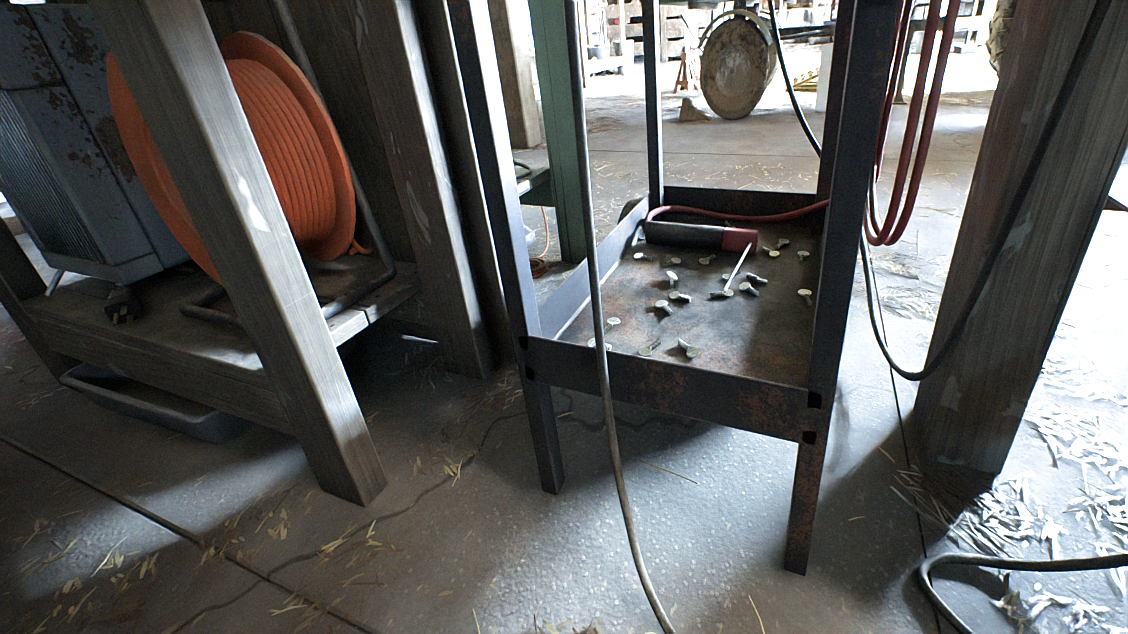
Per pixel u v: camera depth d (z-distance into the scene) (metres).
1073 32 0.367
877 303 0.880
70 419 0.738
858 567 0.466
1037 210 0.424
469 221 0.690
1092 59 0.370
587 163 0.338
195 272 0.770
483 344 0.741
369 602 0.467
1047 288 0.447
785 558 0.460
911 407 0.647
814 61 5.281
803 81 3.288
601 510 0.539
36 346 0.773
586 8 5.106
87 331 0.659
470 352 0.734
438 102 0.622
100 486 0.618
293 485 0.598
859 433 0.613
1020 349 0.478
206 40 0.369
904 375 0.606
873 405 0.654
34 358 0.901
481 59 0.359
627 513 0.435
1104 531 0.481
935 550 0.475
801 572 0.460
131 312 0.633
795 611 0.435
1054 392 0.654
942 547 0.478
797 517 0.431
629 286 0.651
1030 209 0.426
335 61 0.658
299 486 0.596
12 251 0.705
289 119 0.567
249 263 0.428
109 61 0.510
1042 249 0.435
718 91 2.509
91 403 0.770
